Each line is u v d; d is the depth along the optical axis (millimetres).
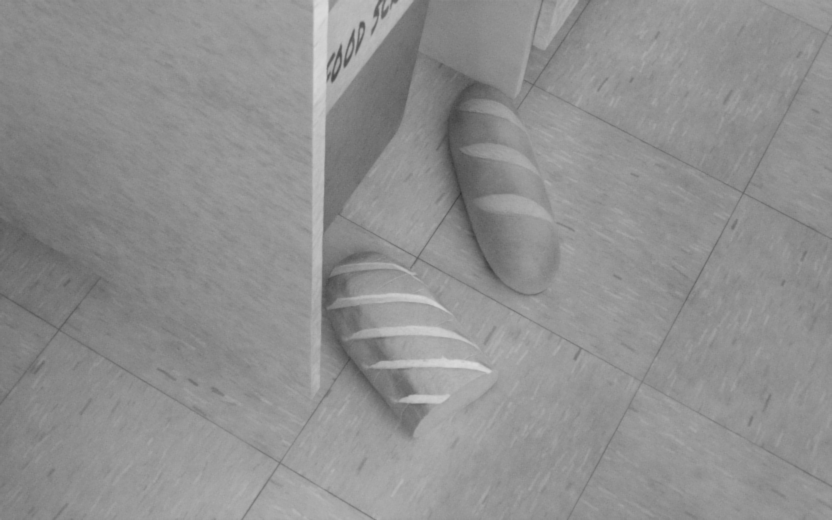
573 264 1571
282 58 935
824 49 1751
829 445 1481
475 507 1421
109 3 1006
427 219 1587
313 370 1402
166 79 1054
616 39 1736
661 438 1472
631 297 1554
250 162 1090
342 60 1240
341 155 1437
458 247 1572
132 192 1275
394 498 1420
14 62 1185
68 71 1139
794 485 1455
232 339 1450
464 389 1416
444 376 1402
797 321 1553
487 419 1470
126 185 1270
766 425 1488
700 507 1437
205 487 1413
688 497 1441
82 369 1468
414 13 1399
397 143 1636
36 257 1530
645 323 1539
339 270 1491
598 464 1453
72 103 1187
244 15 917
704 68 1723
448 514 1416
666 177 1638
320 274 1227
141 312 1505
